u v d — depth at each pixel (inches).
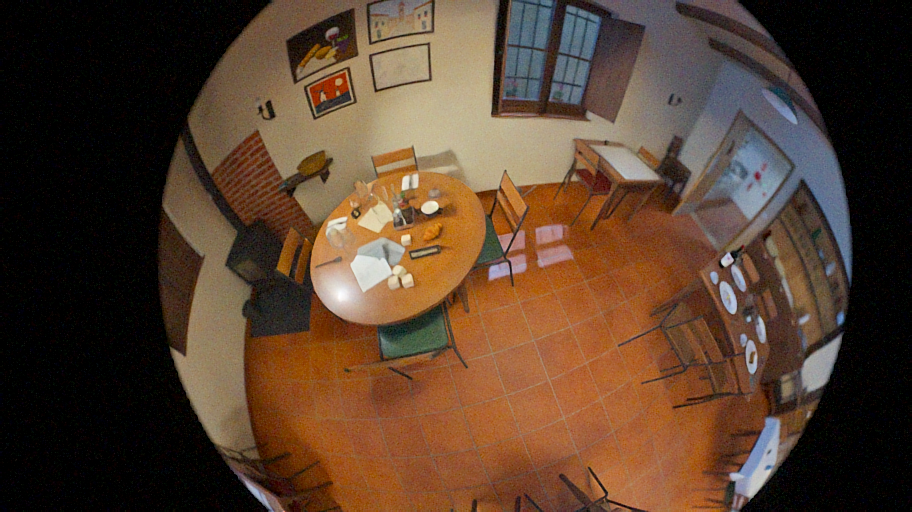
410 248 37.26
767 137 30.62
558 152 81.10
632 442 38.19
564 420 44.30
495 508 26.54
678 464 28.25
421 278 34.04
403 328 38.75
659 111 68.26
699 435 33.40
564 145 78.53
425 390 46.55
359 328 53.33
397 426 39.00
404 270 34.12
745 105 35.01
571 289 68.07
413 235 39.03
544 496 29.44
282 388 33.27
